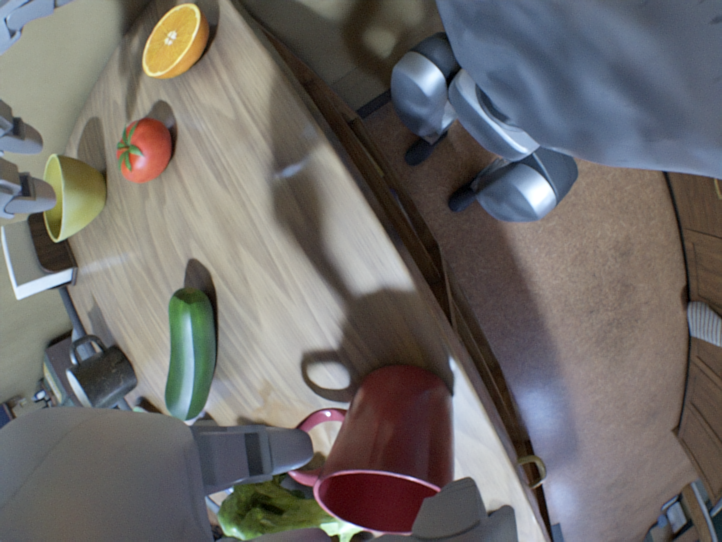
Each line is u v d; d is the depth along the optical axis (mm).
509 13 81
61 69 164
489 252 1023
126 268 267
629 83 52
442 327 194
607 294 909
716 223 410
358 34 503
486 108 270
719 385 414
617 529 1123
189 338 204
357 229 187
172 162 215
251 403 257
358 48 559
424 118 423
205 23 153
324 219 191
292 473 150
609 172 803
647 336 869
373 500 153
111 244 268
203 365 219
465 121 319
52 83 167
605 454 1044
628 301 880
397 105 445
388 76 783
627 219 817
